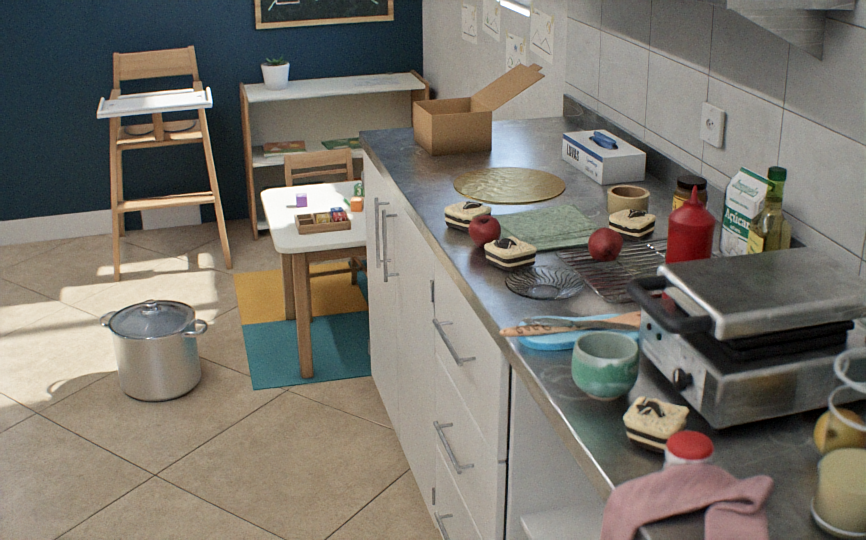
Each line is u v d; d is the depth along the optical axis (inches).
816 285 53.96
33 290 157.11
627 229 78.84
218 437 116.86
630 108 99.26
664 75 91.03
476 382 73.49
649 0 91.90
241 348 138.15
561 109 118.10
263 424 119.64
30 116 168.85
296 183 183.78
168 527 100.52
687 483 47.07
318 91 169.45
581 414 54.84
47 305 151.66
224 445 115.26
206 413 121.96
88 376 130.52
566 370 59.54
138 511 102.96
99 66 168.79
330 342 139.27
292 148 175.53
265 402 124.49
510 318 66.24
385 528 100.80
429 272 84.91
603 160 91.16
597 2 103.80
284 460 112.44
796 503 46.41
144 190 179.75
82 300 153.36
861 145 63.57
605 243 71.33
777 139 73.77
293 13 173.74
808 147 69.82
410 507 104.13
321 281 158.91
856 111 63.62
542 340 61.96
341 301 151.84
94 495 105.43
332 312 148.28
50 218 176.55
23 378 129.78
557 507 72.19
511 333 62.06
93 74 169.05
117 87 164.66
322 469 110.78
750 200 71.25
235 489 107.07
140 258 169.35
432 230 81.55
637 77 96.75
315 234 123.94
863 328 55.32
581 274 72.89
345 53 179.44
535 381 58.69
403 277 96.23
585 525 70.18
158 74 165.33
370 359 134.55
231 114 178.48
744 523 44.68
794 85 70.53
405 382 101.15
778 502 46.57
